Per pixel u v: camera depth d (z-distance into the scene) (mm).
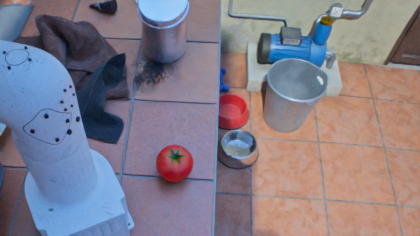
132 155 641
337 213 1552
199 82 708
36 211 512
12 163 639
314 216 1548
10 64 340
